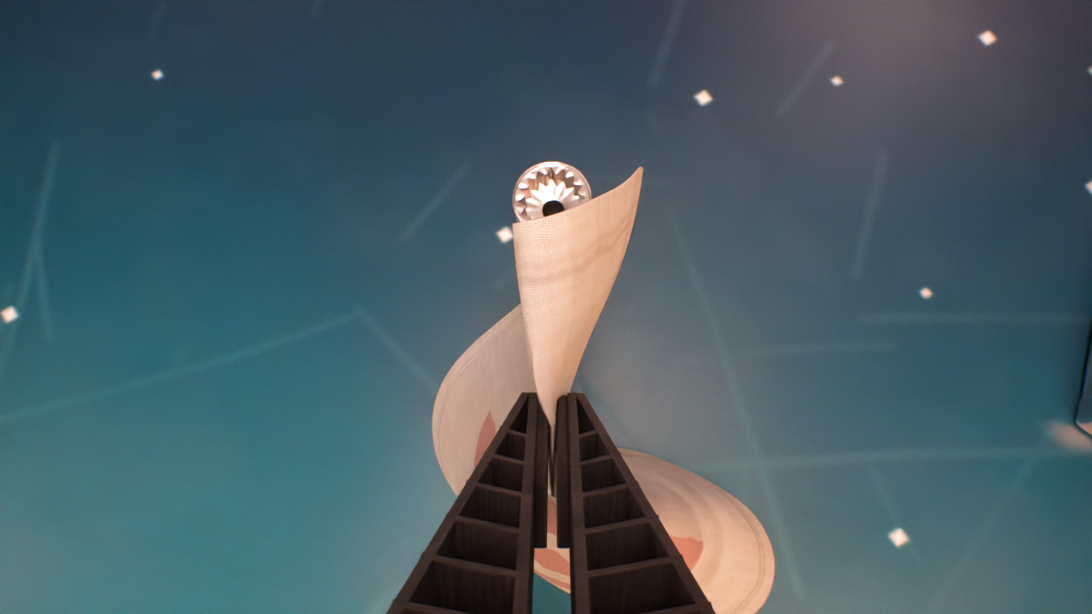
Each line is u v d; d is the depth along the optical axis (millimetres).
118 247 377
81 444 361
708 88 378
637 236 367
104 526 354
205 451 358
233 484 355
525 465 130
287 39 392
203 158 383
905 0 381
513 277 366
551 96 381
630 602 105
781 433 348
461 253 369
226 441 358
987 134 368
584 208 146
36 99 392
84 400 364
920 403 348
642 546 115
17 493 358
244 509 352
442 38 389
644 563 105
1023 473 341
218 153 383
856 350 353
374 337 364
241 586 347
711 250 364
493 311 363
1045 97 370
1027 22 377
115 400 364
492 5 391
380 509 350
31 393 366
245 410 360
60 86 393
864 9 382
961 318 353
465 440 229
